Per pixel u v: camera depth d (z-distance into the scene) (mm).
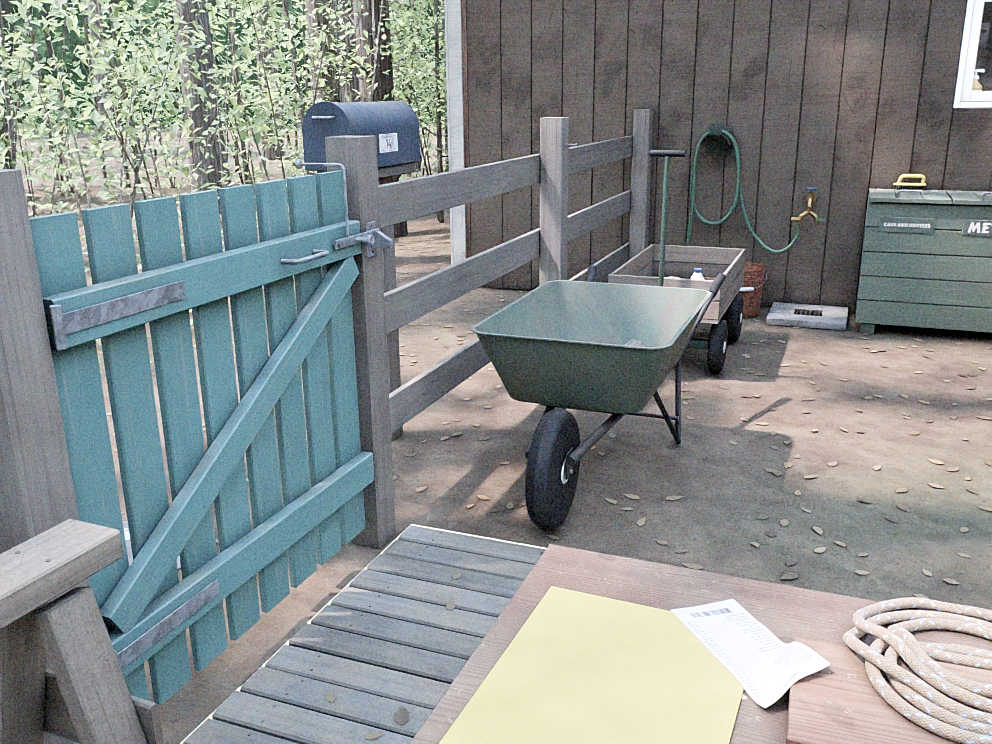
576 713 726
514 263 3686
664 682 763
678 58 5210
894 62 4816
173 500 1827
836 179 5084
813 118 5038
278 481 2147
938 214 4521
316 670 2058
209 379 1874
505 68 5598
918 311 4683
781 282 5353
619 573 941
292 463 2195
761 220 5295
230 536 1994
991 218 4440
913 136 4882
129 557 2562
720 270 4776
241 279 1882
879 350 4499
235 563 1961
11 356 1379
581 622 850
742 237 5362
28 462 1428
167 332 1743
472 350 3361
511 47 5547
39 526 1461
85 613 1067
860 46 4853
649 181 5426
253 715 1910
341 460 2413
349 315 2376
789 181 5178
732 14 5039
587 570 947
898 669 716
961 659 779
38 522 1458
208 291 1789
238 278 1872
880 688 713
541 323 3255
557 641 822
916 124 4863
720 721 715
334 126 2842
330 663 2083
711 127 5103
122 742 1089
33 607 1014
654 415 3346
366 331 2410
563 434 2611
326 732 1857
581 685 760
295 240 2050
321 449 2313
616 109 5421
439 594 2363
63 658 1037
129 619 1677
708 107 5225
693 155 5332
